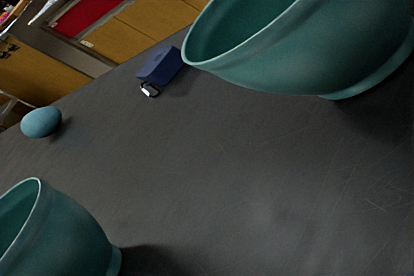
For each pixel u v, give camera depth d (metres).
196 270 0.475
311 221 0.410
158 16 2.811
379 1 0.403
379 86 0.457
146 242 0.569
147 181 0.664
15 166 1.206
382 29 0.413
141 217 0.614
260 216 0.459
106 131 0.904
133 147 0.770
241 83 0.451
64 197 0.559
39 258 0.501
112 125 0.902
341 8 0.391
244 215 0.476
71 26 3.090
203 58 0.490
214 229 0.495
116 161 0.782
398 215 0.355
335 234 0.384
